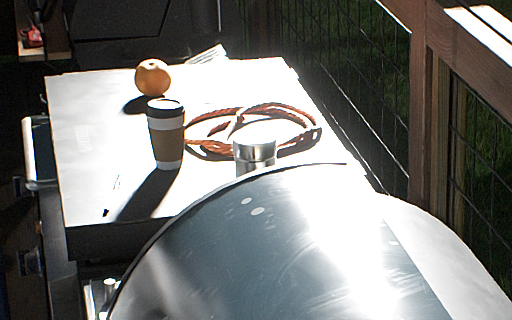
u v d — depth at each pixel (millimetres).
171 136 2086
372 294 1202
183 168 2129
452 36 2191
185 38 3152
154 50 3144
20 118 5174
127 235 1951
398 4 2486
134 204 1996
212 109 2355
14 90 5488
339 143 2232
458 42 2164
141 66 2424
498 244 5078
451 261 1396
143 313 1393
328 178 1456
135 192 2039
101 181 2079
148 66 2423
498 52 1996
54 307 1982
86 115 2361
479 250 5027
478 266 1471
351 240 1307
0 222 4266
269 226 1364
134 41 3122
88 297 1831
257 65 2631
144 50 3138
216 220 1422
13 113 5228
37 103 5335
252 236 1357
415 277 1239
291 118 2346
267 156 1990
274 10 3964
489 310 1299
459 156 2421
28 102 5424
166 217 1956
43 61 3167
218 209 1442
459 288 1318
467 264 1428
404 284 1221
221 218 1421
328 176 1461
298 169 1481
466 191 5588
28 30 3194
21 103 5338
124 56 3111
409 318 1160
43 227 2141
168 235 1466
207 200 1473
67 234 1925
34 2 3498
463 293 1309
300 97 2451
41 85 5545
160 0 3098
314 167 1485
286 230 1346
